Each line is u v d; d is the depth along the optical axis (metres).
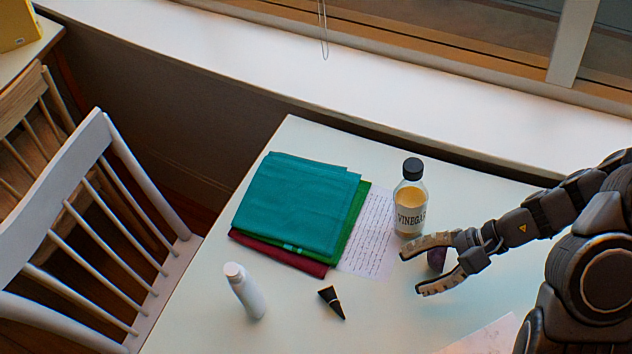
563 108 0.909
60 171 0.606
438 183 0.803
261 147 1.105
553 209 0.519
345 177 0.794
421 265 0.686
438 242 0.576
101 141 0.711
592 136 0.856
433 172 0.820
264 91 0.918
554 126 0.873
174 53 0.977
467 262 0.465
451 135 0.849
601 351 0.221
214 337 0.555
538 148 0.833
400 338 0.593
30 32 1.005
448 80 0.954
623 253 0.231
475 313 0.627
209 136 1.174
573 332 0.225
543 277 0.672
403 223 0.681
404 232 0.698
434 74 0.966
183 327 0.556
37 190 0.549
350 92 0.917
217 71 0.942
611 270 0.227
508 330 0.591
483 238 0.551
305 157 0.829
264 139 1.075
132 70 1.125
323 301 0.629
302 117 0.964
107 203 1.461
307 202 0.740
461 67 0.957
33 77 0.768
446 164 0.834
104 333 1.070
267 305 0.613
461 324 0.613
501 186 0.802
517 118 0.885
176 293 0.599
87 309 1.013
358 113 0.878
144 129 1.336
